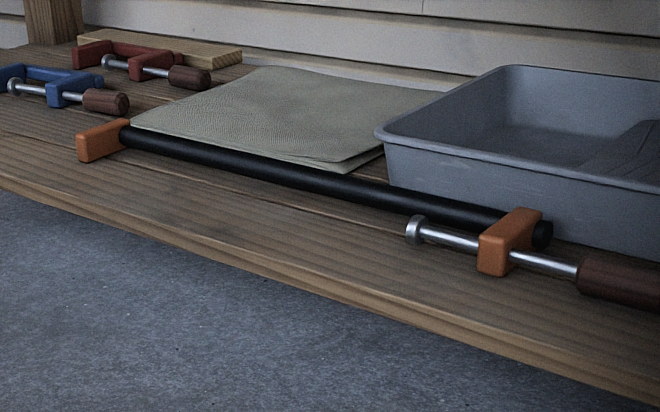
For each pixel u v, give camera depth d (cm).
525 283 66.2
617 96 90.4
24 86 118.7
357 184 79.2
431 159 76.8
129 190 87.9
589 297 63.8
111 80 126.8
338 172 87.8
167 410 95.9
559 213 71.1
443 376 98.6
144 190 87.7
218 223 79.4
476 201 75.7
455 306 63.8
